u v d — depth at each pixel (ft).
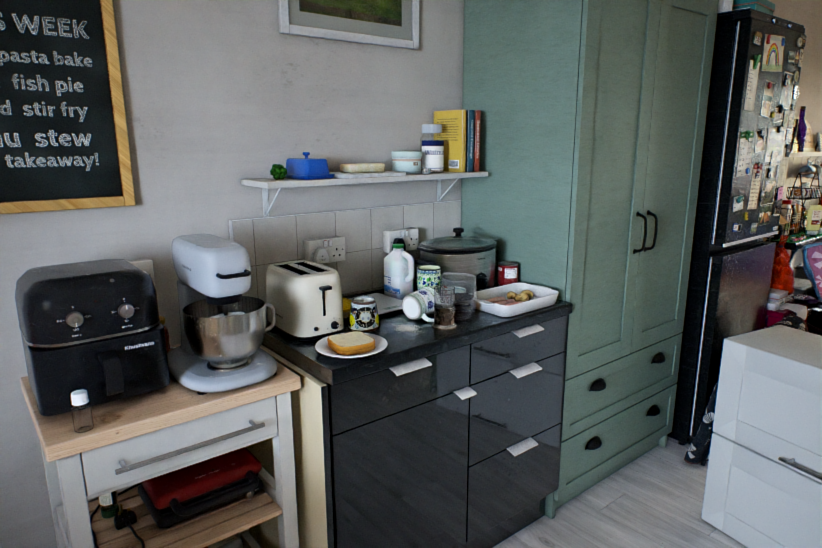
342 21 6.432
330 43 6.416
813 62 12.304
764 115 8.456
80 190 5.122
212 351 4.586
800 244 10.845
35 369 3.989
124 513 4.999
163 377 4.505
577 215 6.670
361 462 5.241
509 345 6.278
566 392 7.172
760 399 6.726
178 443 4.451
